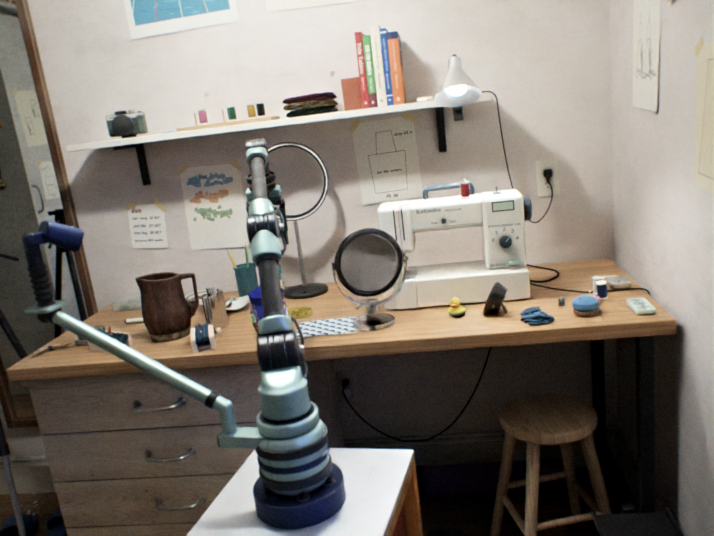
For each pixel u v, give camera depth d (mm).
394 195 2191
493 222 1802
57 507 2524
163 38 2143
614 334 1574
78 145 2061
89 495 1906
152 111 2209
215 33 2121
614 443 2325
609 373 2275
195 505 1836
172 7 2111
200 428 1808
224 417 1242
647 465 1687
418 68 2081
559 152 2102
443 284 1830
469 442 2384
